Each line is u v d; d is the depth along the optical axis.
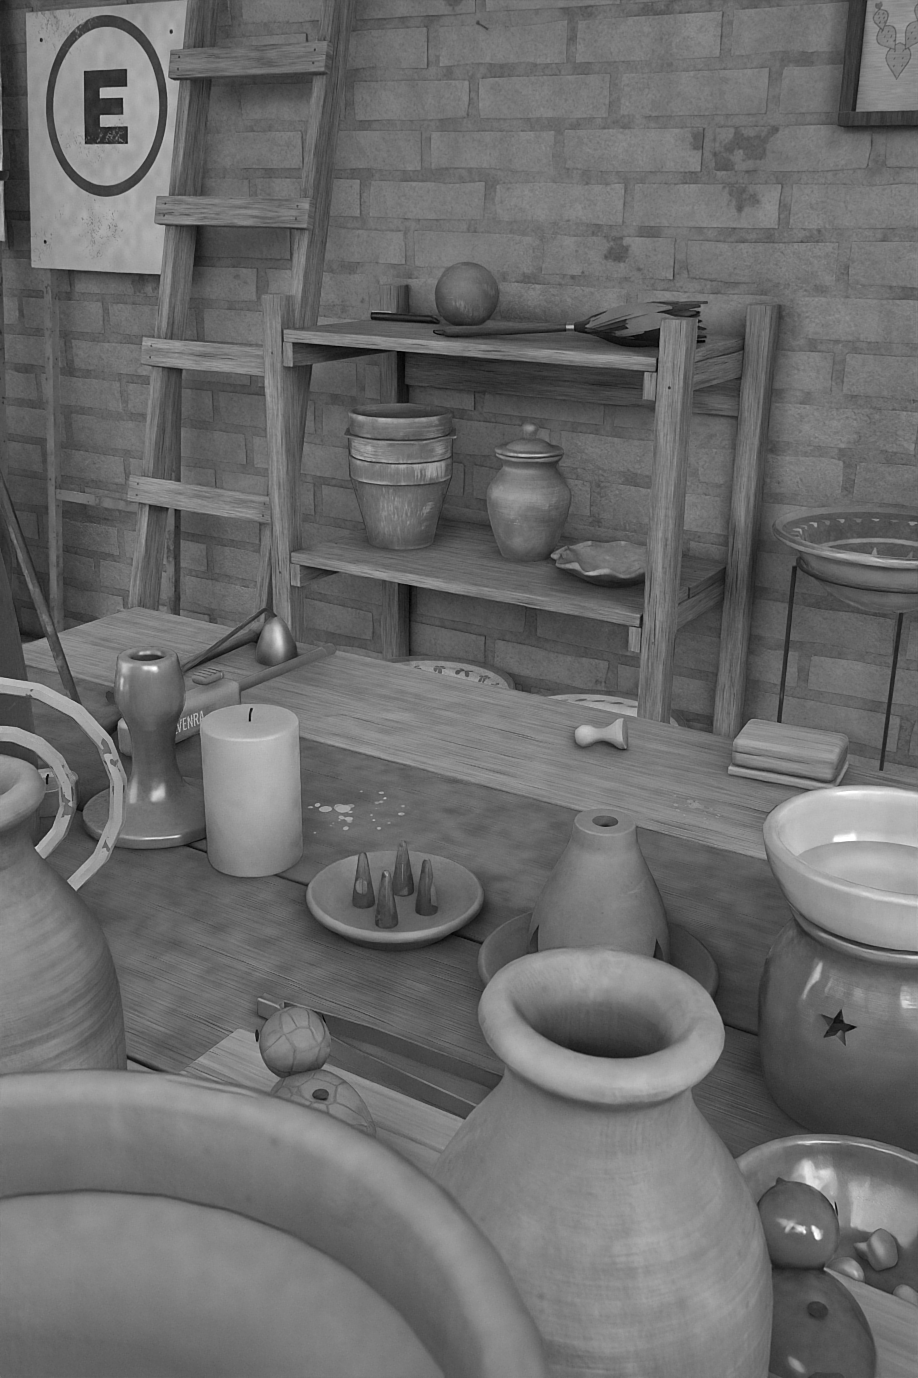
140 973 0.655
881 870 0.567
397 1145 0.433
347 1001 0.635
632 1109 0.180
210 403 3.166
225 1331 0.120
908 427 2.342
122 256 3.080
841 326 2.353
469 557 2.589
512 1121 0.193
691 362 2.101
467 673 2.904
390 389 2.826
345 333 2.405
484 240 2.668
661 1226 0.184
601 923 0.600
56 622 3.442
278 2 2.760
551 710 0.995
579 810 0.837
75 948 0.266
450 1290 0.105
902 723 2.506
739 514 2.498
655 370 2.108
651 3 2.368
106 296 3.246
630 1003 0.201
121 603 3.525
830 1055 0.526
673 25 2.357
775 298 2.401
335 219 2.842
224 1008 0.628
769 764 0.872
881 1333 0.364
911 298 2.282
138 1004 0.631
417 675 1.064
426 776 0.881
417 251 2.755
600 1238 0.183
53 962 0.260
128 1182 0.127
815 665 2.559
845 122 2.220
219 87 2.898
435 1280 0.107
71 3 3.045
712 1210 0.190
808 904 0.515
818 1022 0.528
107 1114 0.125
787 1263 0.334
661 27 2.368
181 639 1.142
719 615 2.635
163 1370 0.123
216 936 0.689
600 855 0.602
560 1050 0.180
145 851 0.776
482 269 2.489
